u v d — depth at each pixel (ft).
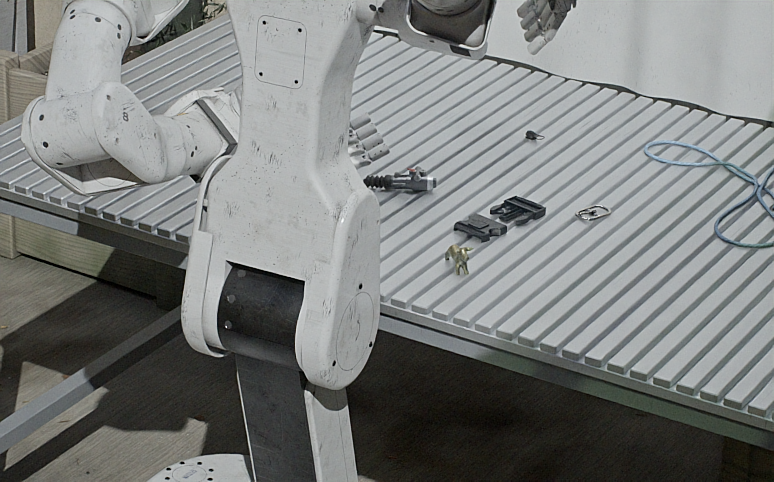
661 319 9.947
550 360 9.731
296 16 9.207
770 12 11.810
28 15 16.981
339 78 9.375
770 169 11.464
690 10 12.045
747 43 11.916
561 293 10.156
